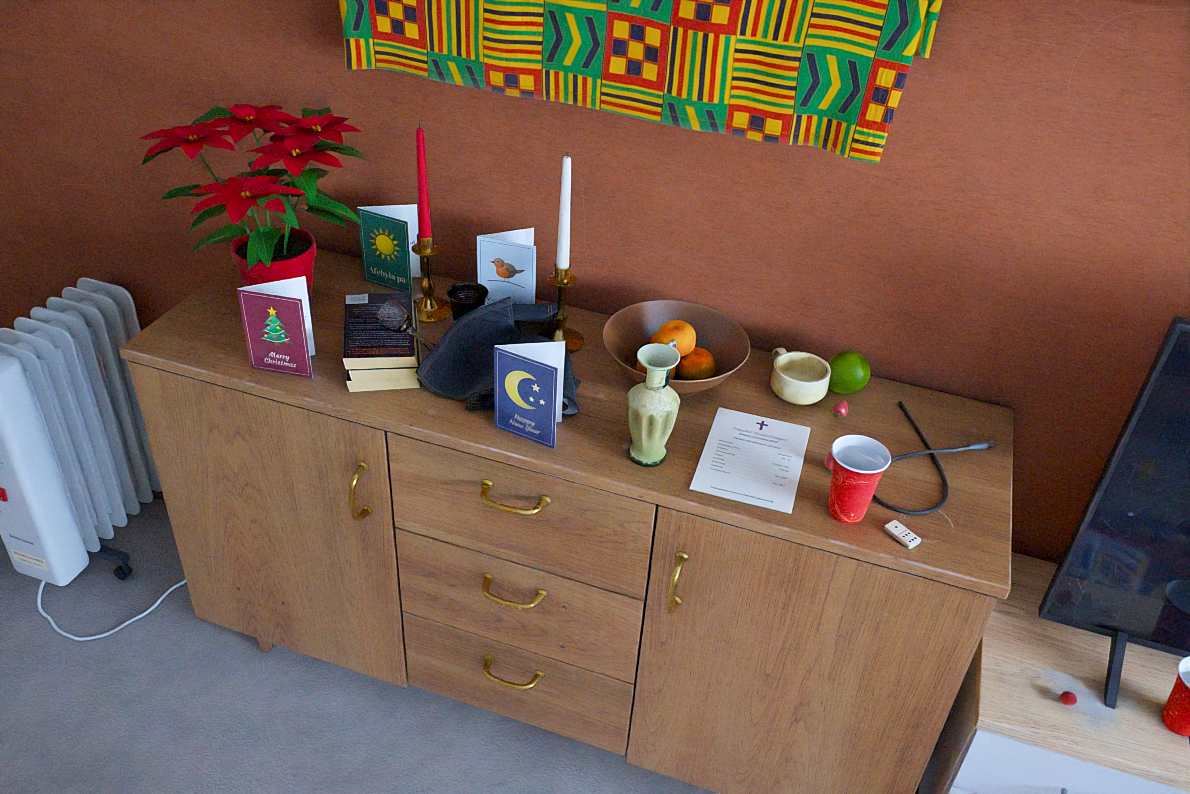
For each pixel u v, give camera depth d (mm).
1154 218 1448
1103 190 1449
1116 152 1416
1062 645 1653
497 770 1969
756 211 1642
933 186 1526
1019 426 1701
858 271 1642
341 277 1879
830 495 1413
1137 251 1481
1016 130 1443
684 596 1548
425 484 1600
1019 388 1663
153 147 1578
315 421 1603
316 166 1881
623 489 1461
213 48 1812
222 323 1732
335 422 1589
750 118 1477
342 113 1798
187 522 1872
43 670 2094
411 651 1865
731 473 1486
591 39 1485
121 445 2234
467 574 1689
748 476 1483
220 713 2036
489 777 1956
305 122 1701
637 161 1662
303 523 1759
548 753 2006
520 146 1718
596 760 2000
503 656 1782
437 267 1919
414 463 1581
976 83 1426
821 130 1456
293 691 2088
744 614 1527
